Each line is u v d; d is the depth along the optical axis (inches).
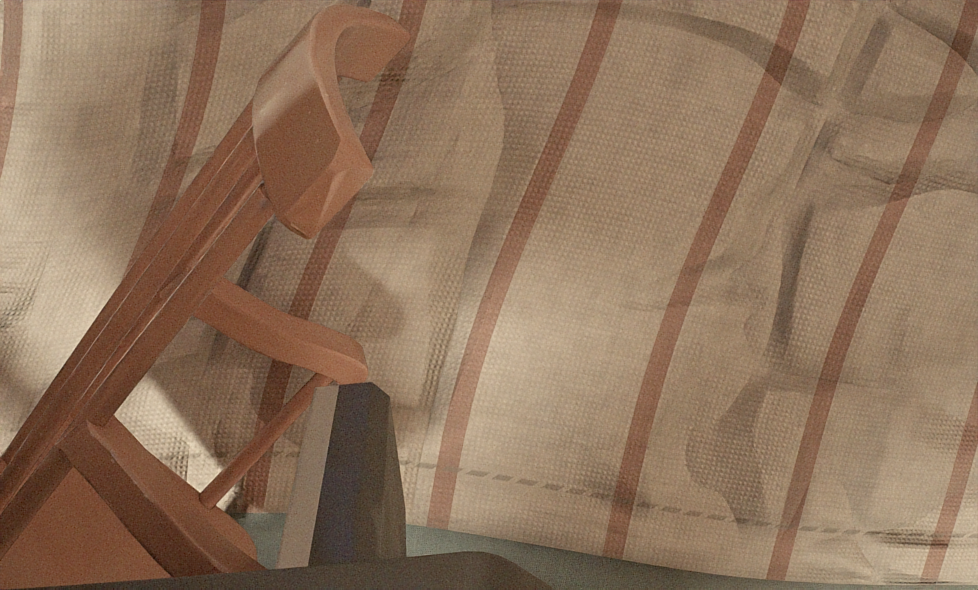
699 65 7.88
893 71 8.03
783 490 8.85
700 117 7.98
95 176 7.42
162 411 8.12
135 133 7.40
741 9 7.80
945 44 8.02
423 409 8.34
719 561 8.97
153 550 5.25
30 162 7.36
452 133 7.83
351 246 7.97
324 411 5.69
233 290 7.28
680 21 7.78
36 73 7.19
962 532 9.16
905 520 9.06
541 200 8.03
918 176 8.28
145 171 7.52
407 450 8.41
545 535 8.73
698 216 8.18
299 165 4.59
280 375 8.15
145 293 5.51
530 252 8.12
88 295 7.73
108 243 7.63
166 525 5.22
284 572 3.53
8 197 7.46
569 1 7.66
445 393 8.32
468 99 7.78
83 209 7.48
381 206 7.92
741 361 8.52
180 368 8.06
